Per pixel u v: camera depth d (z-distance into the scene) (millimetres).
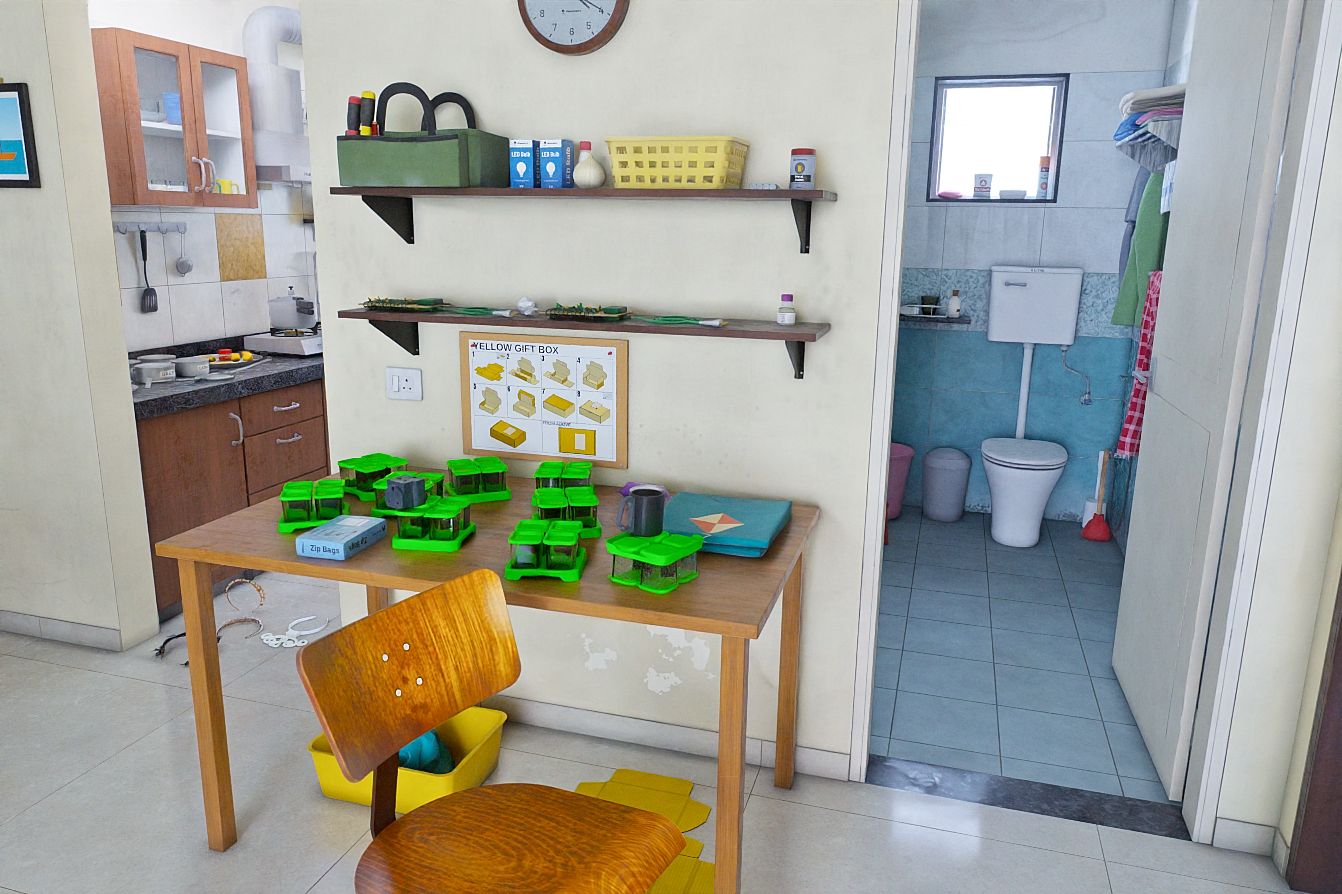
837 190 2175
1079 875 2130
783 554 1980
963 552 4243
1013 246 4538
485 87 2368
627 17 2230
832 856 2181
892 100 2103
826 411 2291
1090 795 2432
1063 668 3135
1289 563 2065
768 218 2234
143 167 3390
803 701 2470
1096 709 2870
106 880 2064
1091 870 2147
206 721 2088
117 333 3029
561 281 2418
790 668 2362
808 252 2221
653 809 2340
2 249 2932
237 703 2823
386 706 1414
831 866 2147
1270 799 2182
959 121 4632
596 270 2385
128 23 3668
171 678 2969
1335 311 1941
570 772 2497
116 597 3106
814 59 2129
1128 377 4270
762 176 2217
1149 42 4203
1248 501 2064
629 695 2619
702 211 2275
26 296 2944
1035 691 2976
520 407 2515
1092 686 3017
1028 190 4609
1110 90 4283
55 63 2752
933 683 3017
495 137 2258
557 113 2328
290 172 3940
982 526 4619
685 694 2567
